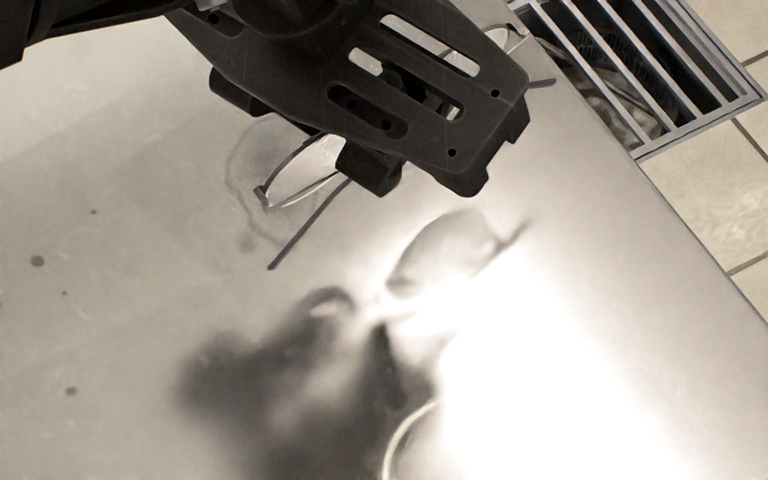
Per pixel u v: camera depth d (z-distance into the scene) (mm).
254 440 742
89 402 748
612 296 784
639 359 768
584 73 2000
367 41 639
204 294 777
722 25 2034
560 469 740
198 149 816
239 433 743
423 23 638
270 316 772
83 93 830
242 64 644
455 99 627
